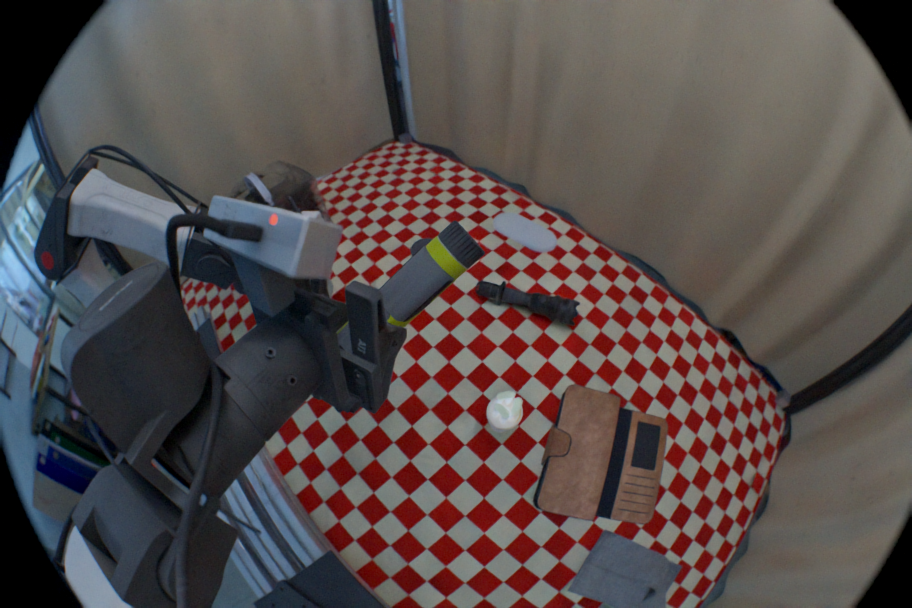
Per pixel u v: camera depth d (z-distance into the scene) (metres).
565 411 0.401
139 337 0.061
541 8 0.321
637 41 0.267
